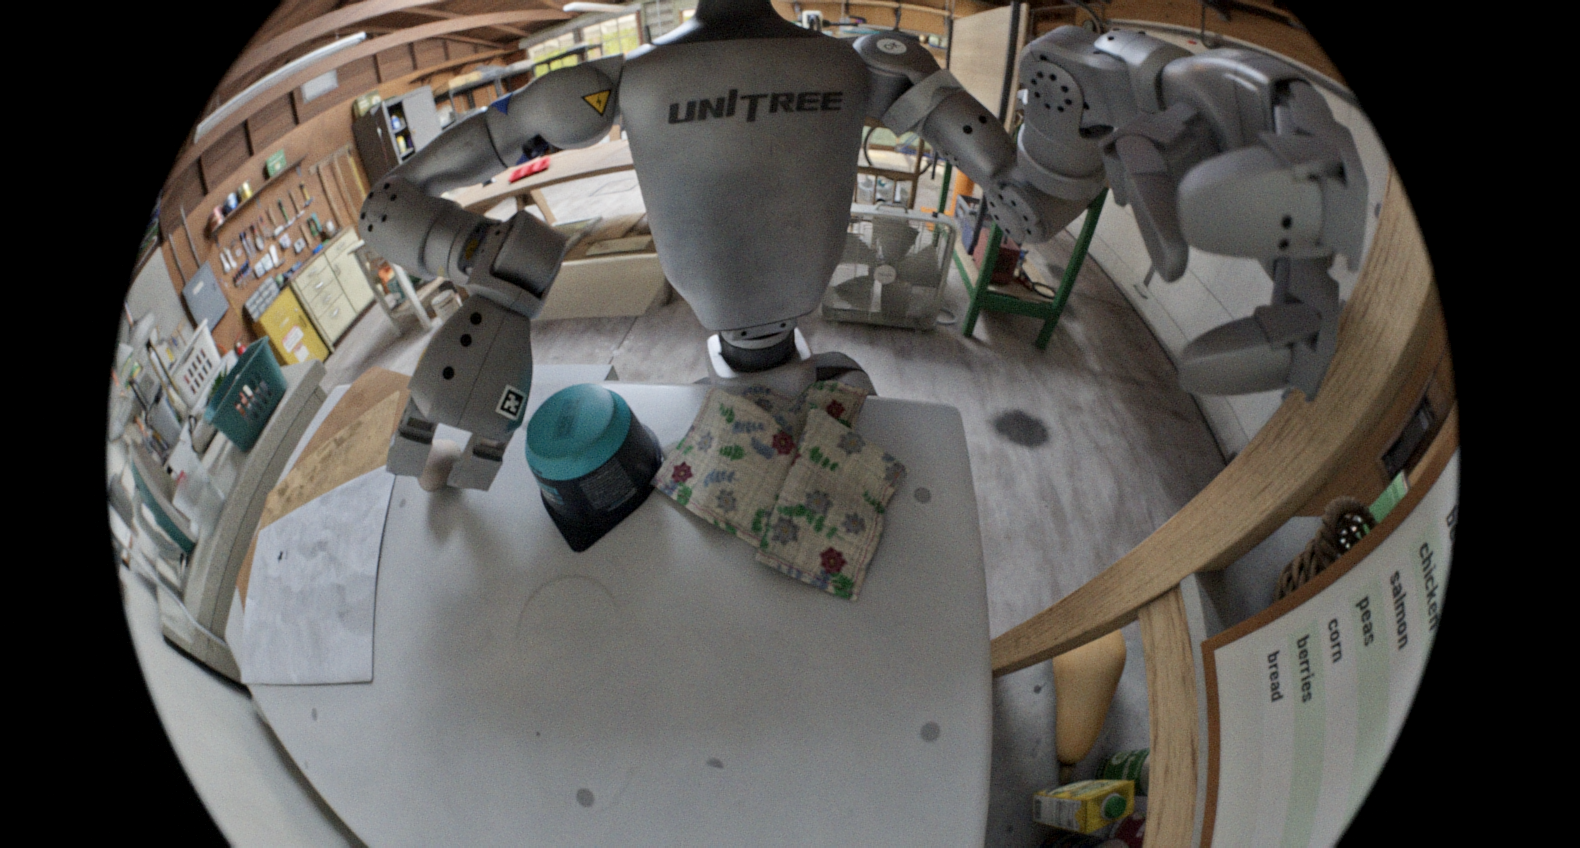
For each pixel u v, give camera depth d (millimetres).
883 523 273
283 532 246
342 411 371
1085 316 1925
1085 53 93
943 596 240
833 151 280
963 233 1820
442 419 199
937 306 1636
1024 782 355
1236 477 119
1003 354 1679
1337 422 53
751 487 268
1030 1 2036
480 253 206
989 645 222
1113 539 1122
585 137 232
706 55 203
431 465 264
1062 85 119
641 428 288
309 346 1860
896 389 1541
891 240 1467
